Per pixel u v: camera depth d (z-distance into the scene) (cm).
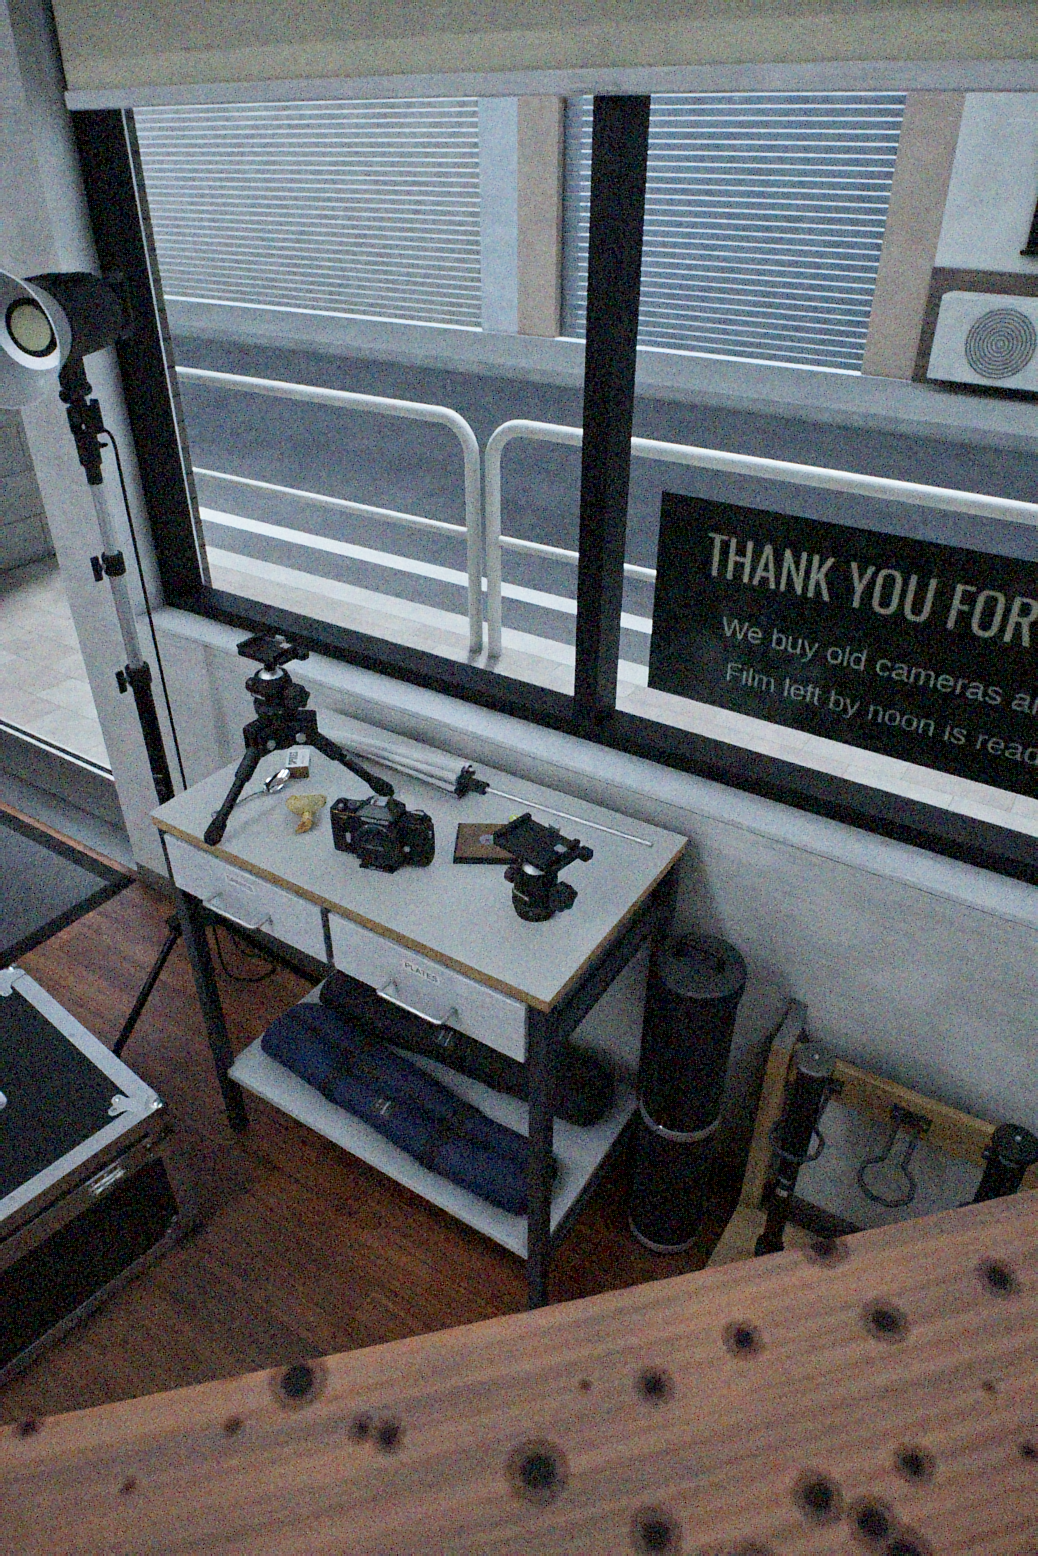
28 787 281.7
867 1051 144.9
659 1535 59.3
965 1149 136.7
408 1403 65.7
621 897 131.3
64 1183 142.0
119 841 260.4
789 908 140.8
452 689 168.2
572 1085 164.7
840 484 260.0
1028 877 126.9
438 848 140.1
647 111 115.7
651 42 104.8
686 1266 163.3
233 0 129.3
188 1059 199.8
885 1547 58.7
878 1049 143.6
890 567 122.6
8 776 286.4
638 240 122.7
